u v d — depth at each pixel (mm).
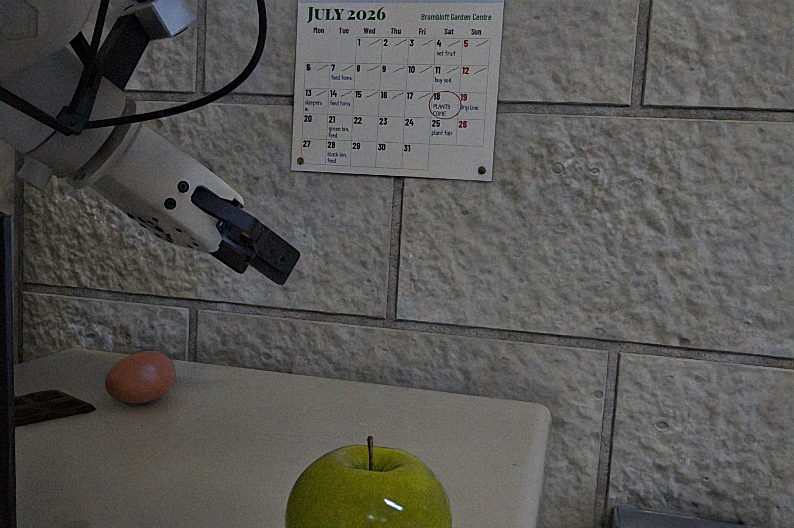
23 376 706
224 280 837
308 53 789
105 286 874
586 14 723
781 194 697
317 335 817
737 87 698
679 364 732
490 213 762
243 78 480
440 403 695
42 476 482
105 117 508
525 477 529
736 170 705
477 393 782
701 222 716
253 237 561
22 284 903
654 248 728
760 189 701
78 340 889
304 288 816
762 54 691
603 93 726
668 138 716
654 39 711
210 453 538
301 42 790
